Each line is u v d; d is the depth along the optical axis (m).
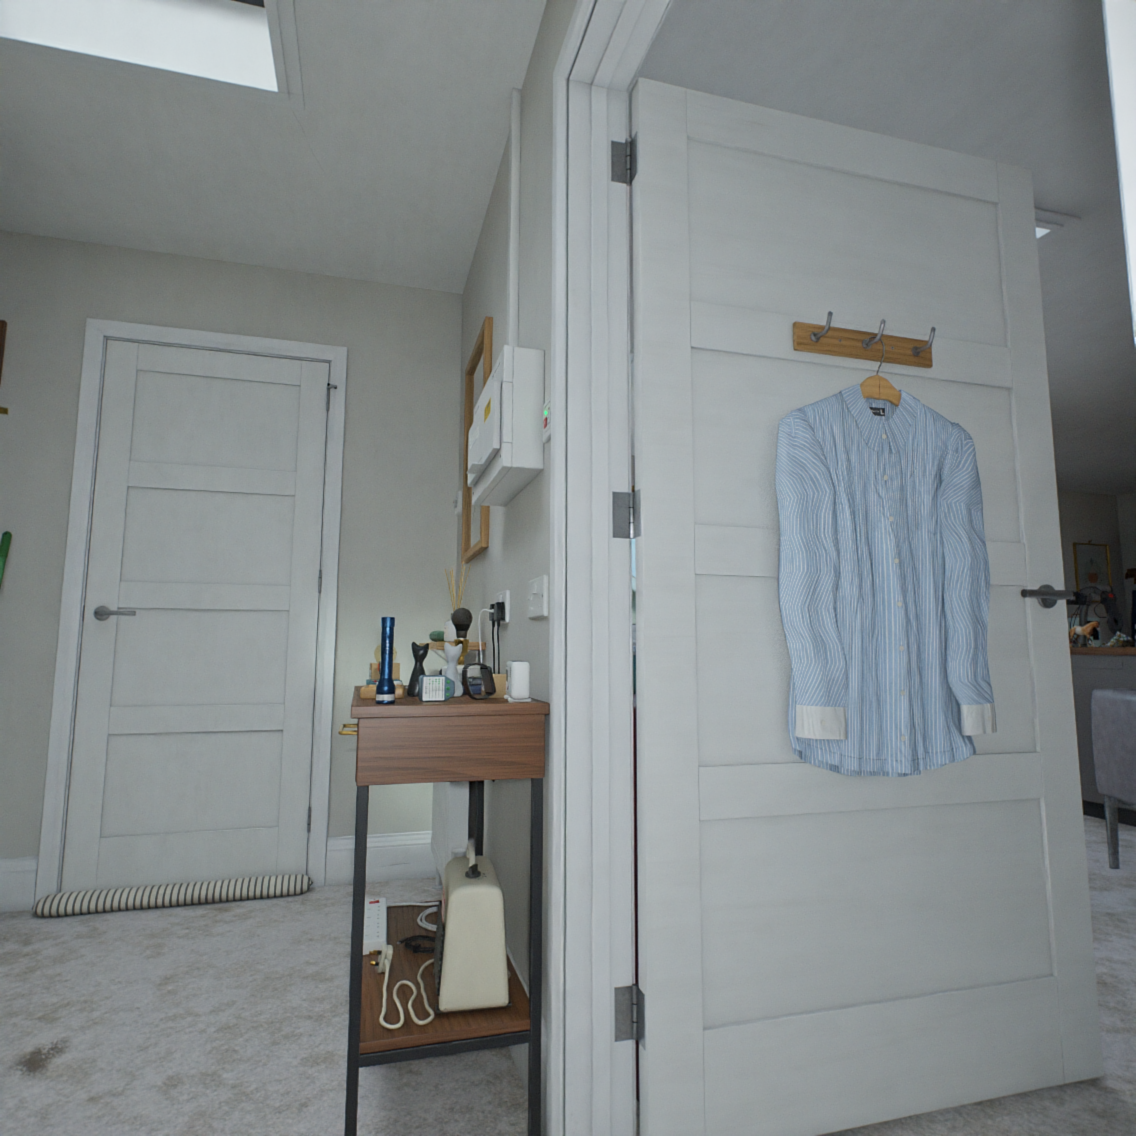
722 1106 1.238
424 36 1.775
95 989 1.836
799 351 1.461
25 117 2.053
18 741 2.445
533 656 1.564
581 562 1.332
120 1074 1.472
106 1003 1.765
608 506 1.360
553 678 1.325
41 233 2.630
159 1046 1.576
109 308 2.679
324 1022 1.680
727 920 1.288
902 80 1.906
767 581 1.389
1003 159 2.211
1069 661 1.561
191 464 2.705
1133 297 0.346
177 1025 1.664
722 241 1.451
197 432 2.723
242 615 2.693
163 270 2.746
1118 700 2.819
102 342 2.650
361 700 1.372
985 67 1.862
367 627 2.801
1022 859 1.478
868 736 1.363
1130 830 3.509
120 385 2.661
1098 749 2.934
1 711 2.442
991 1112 1.363
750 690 1.353
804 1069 1.286
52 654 2.502
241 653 2.677
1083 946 1.484
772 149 1.501
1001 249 1.651
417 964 1.502
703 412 1.394
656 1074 1.212
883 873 1.386
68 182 2.340
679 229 1.416
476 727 1.307
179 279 2.758
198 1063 1.512
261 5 1.942
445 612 2.890
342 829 2.693
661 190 1.415
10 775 2.428
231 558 2.705
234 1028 1.652
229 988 1.845
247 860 2.596
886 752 1.364
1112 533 6.901
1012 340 1.623
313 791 2.671
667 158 1.427
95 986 1.853
